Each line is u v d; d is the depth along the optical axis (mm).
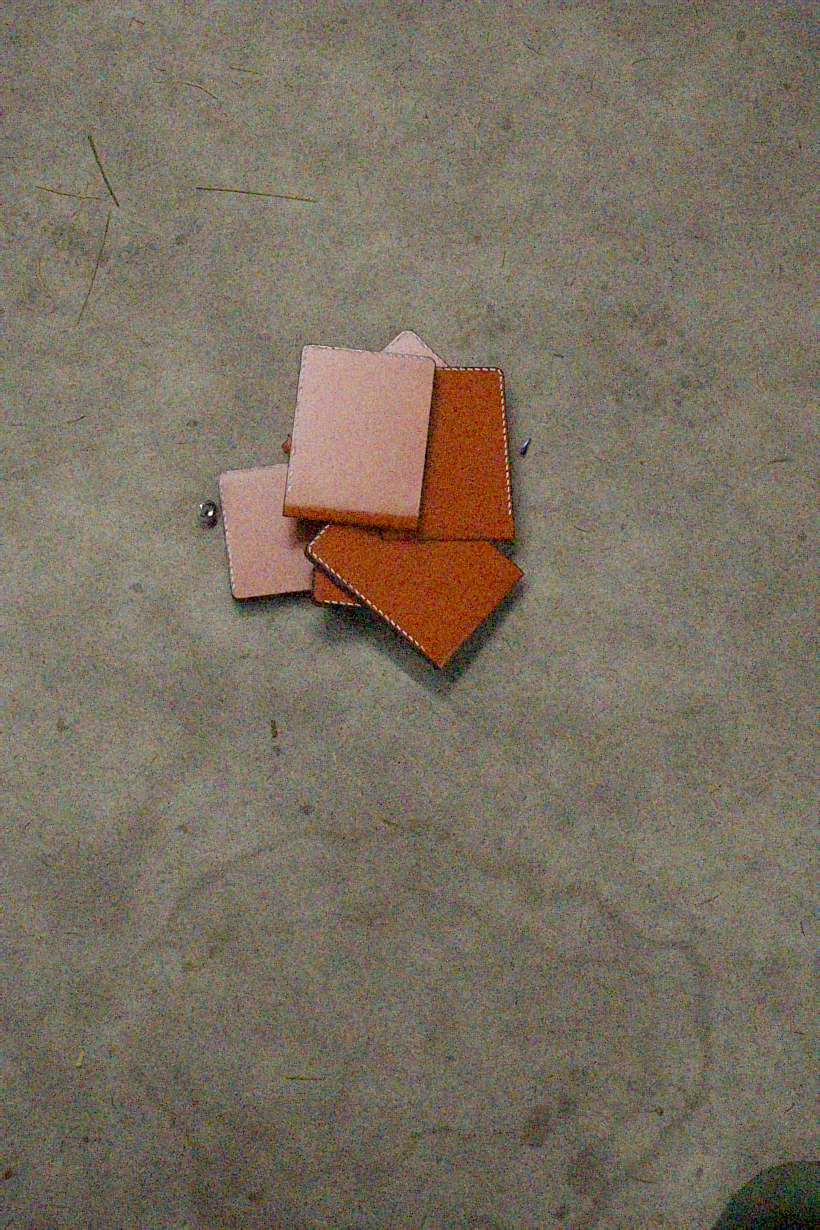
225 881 2233
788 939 2222
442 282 2335
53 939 2224
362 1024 2210
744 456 2304
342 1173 2186
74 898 2231
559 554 2287
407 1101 2197
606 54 2376
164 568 2286
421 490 2250
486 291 2333
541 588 2281
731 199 2349
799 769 2250
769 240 2342
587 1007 2212
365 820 2243
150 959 2221
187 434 2309
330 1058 2204
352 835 2240
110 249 2342
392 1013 2211
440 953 2221
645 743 2255
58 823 2243
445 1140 2191
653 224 2345
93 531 2292
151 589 2282
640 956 2220
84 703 2263
